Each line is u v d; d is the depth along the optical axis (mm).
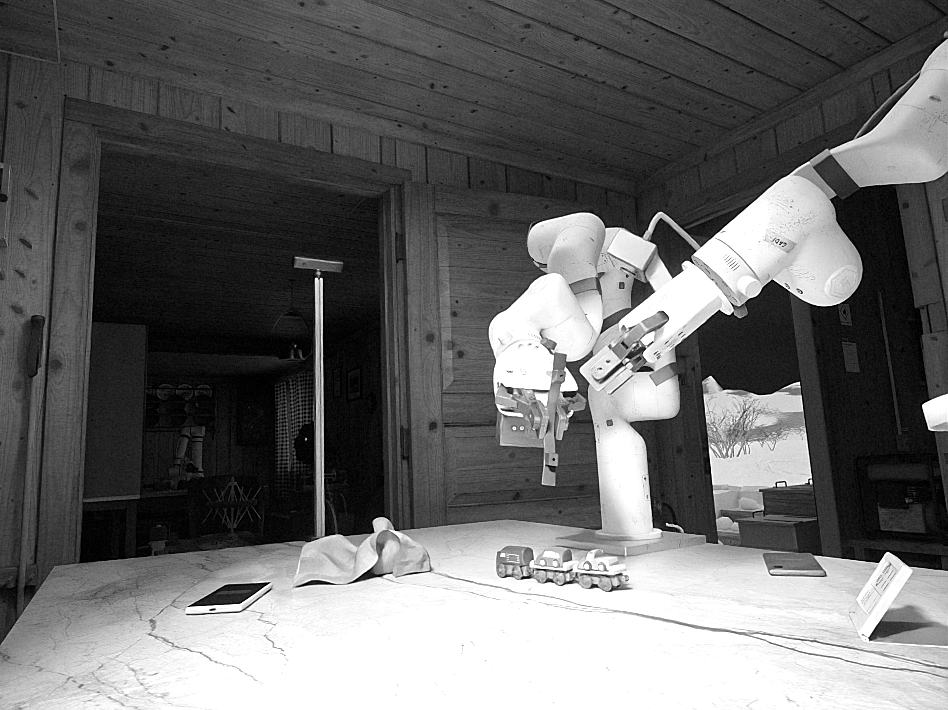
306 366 7416
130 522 3095
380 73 2001
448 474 2088
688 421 2615
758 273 647
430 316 2144
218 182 2713
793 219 631
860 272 676
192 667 574
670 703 445
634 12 1772
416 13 1737
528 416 761
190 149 1916
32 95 1713
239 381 8698
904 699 431
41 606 869
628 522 1159
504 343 886
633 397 1187
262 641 649
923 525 3116
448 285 2193
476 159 2471
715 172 2540
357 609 773
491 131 2390
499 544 1283
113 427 3102
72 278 1683
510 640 615
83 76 1790
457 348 2164
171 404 8199
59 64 1760
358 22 1763
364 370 5793
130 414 3145
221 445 8467
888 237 4149
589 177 2752
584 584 827
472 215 2265
